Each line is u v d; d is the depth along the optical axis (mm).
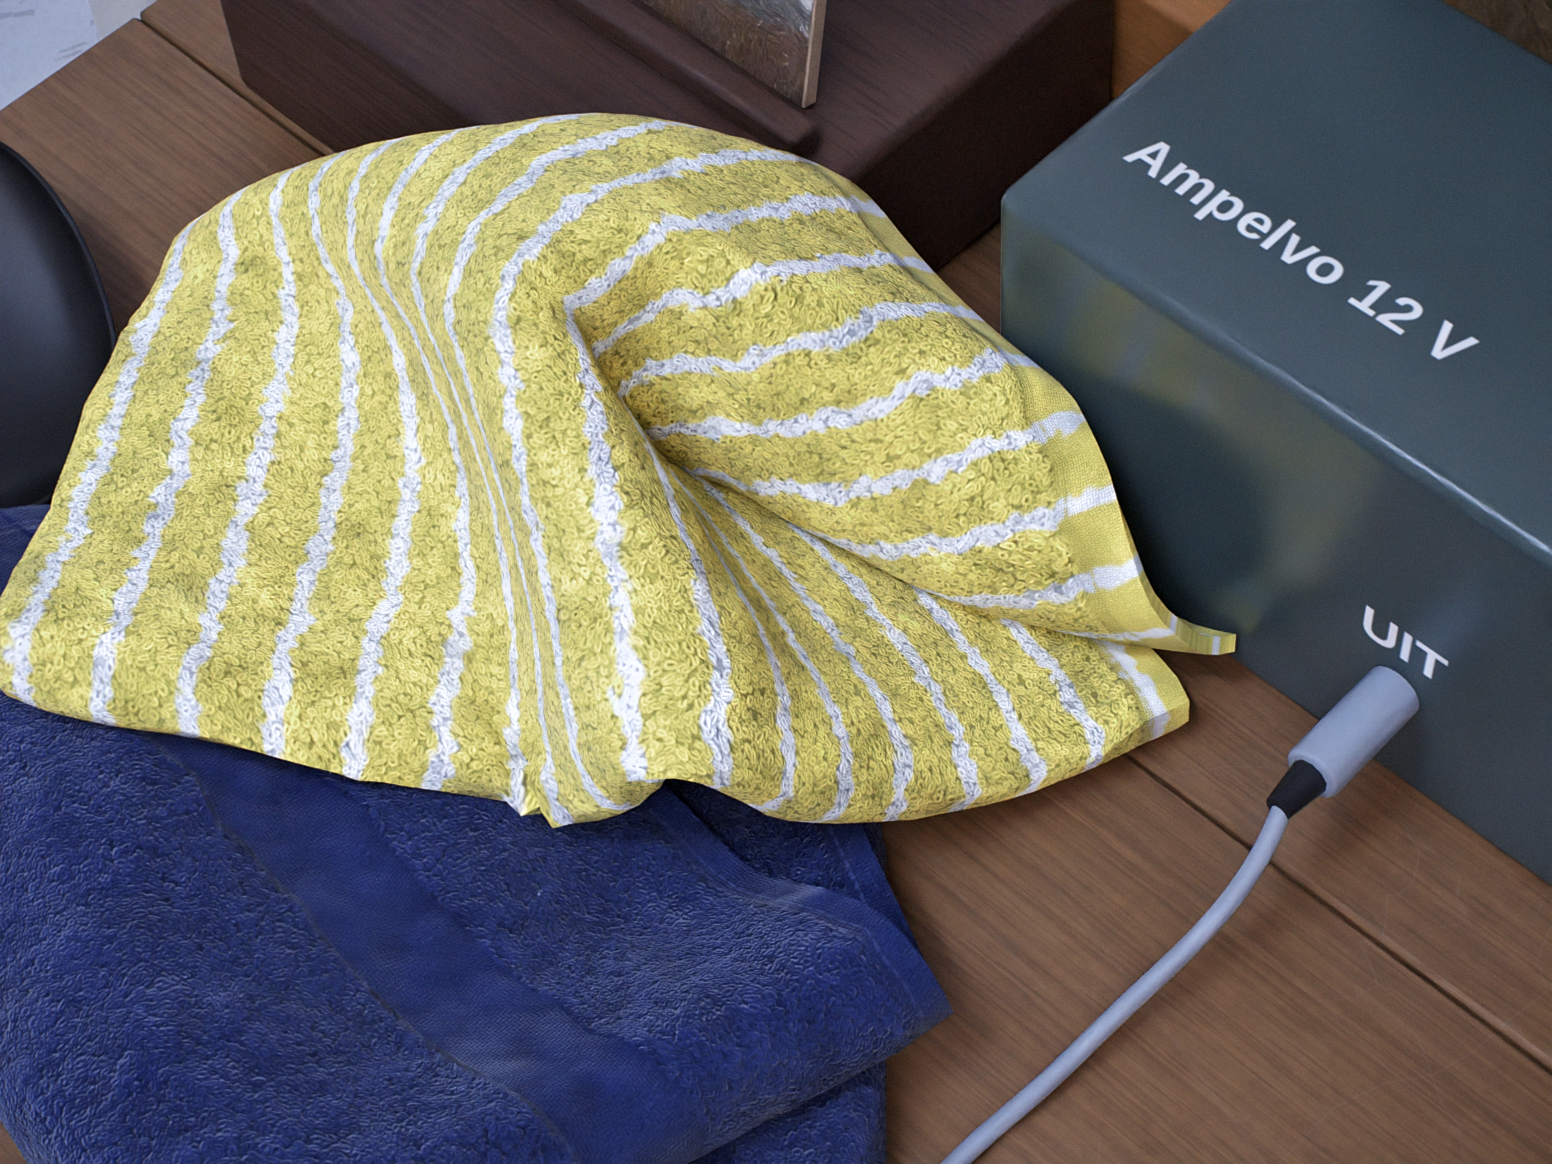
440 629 598
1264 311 566
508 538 588
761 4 649
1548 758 569
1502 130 589
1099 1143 574
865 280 600
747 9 653
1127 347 587
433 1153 525
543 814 584
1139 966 595
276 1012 546
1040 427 599
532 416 564
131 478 614
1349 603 586
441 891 573
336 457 623
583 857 586
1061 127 704
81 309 691
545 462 563
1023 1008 592
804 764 567
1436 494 543
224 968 551
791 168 619
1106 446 616
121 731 585
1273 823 578
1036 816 616
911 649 609
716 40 666
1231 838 611
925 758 590
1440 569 556
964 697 604
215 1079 530
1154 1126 576
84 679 573
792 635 587
